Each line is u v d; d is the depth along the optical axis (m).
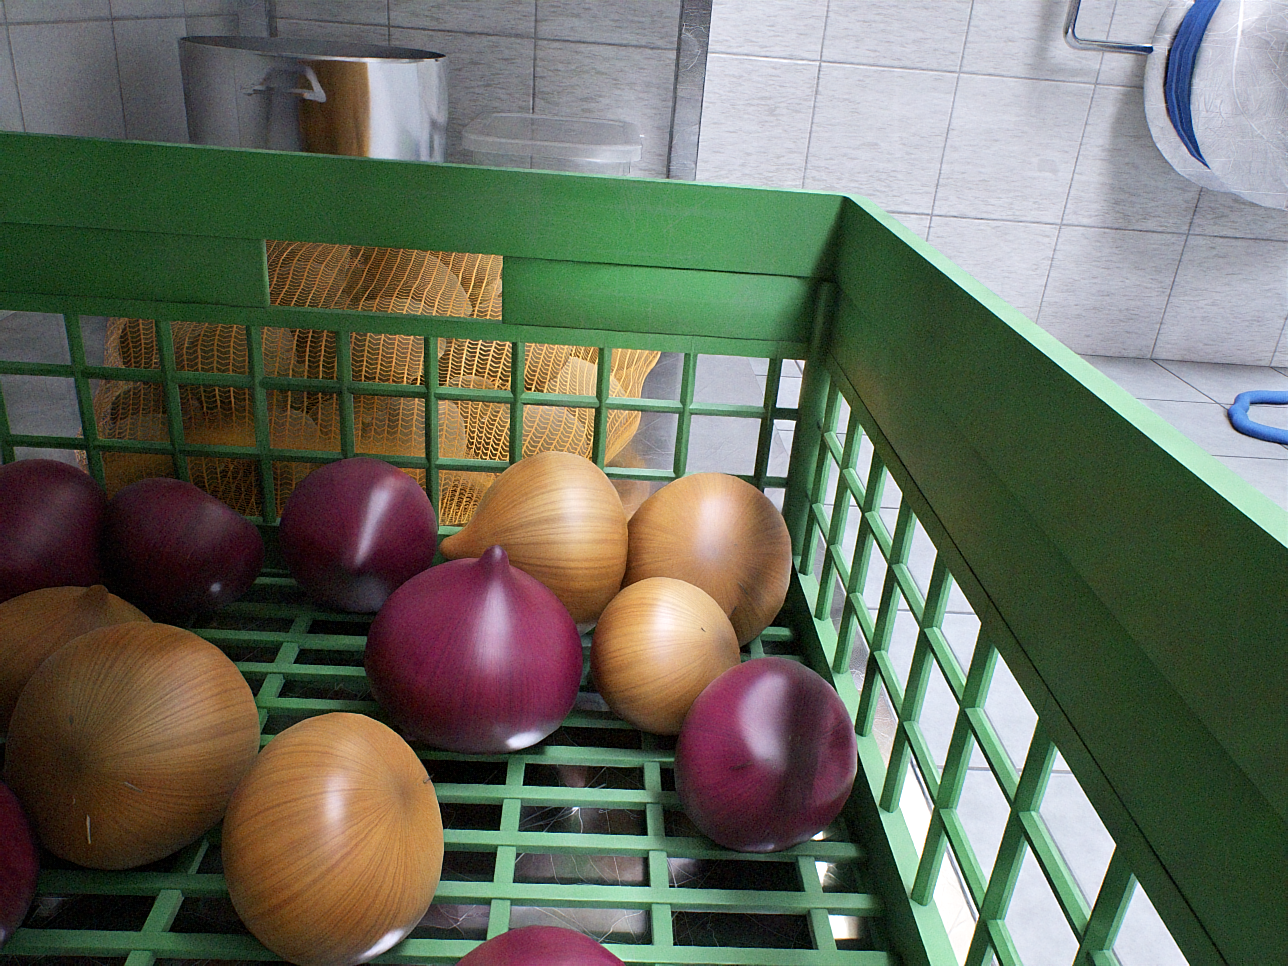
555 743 0.401
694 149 1.399
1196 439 1.319
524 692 0.350
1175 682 0.178
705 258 0.434
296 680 0.425
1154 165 1.511
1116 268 1.576
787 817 0.322
